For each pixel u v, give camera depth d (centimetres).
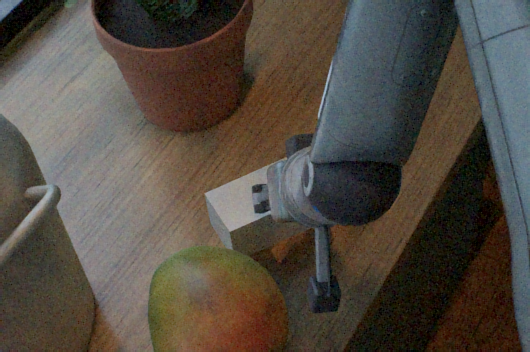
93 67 115.2
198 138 106.6
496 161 42.3
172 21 98.1
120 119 109.3
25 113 111.1
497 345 147.4
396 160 63.0
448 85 109.2
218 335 78.2
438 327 150.3
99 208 101.3
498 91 41.0
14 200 71.8
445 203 117.2
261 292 81.4
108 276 95.6
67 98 112.1
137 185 102.9
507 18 40.1
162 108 103.3
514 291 41.7
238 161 104.1
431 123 105.7
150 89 100.4
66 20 121.2
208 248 85.6
